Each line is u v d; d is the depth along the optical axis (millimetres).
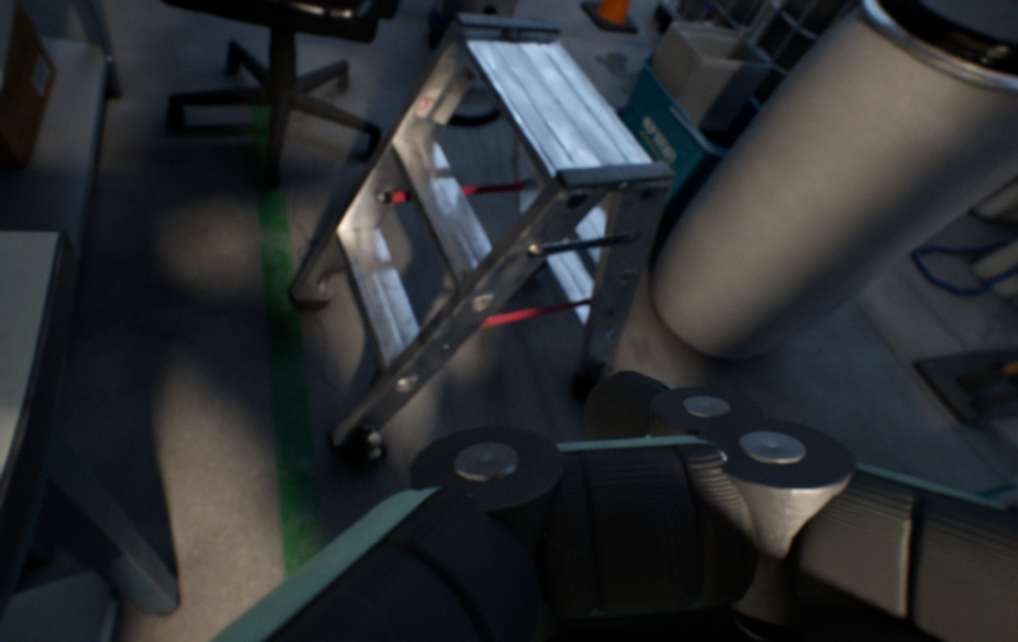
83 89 1461
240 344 1306
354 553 64
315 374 1312
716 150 1678
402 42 2304
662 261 1706
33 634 744
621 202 833
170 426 1154
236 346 1300
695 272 1544
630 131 2019
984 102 1027
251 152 1688
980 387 1882
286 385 1276
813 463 77
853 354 1907
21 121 1271
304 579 61
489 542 67
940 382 1898
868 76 1097
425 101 1025
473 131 2073
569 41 2740
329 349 1361
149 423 1146
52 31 1760
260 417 1217
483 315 949
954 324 2186
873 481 72
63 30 1777
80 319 1235
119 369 1194
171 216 1468
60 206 1233
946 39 1015
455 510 69
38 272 330
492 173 1956
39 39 1405
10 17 1039
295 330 1366
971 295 2348
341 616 54
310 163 1730
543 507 73
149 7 1975
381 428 1179
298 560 1073
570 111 888
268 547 1072
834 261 1302
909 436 1743
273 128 1635
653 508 74
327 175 1719
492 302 924
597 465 79
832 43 1183
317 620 54
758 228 1354
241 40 2010
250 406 1225
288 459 1180
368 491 1186
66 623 752
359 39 1393
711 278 1504
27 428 284
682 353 1685
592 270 1798
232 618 990
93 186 1456
